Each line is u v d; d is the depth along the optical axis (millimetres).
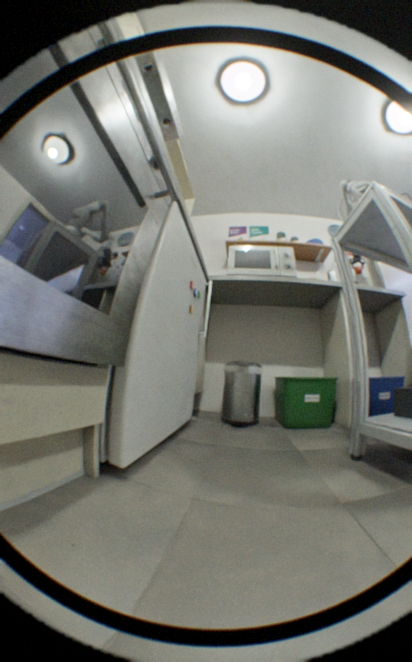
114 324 276
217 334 1320
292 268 978
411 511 117
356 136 597
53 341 160
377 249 577
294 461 443
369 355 1095
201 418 964
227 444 592
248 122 730
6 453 118
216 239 1580
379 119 375
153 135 195
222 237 1577
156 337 441
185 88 481
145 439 375
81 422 231
